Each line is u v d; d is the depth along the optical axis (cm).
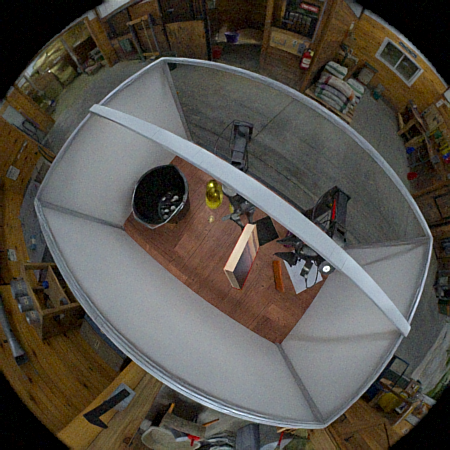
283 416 26.5
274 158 182.5
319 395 36.7
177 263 98.2
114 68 237.6
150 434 82.9
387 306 24.5
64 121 211.4
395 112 208.7
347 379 32.8
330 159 183.5
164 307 56.8
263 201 27.3
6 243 54.4
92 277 38.0
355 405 65.6
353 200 176.7
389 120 205.9
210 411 141.9
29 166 105.9
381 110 209.6
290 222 26.9
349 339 47.7
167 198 101.4
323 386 39.3
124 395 24.7
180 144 28.8
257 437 103.7
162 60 38.1
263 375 48.5
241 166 57.1
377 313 42.5
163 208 100.7
